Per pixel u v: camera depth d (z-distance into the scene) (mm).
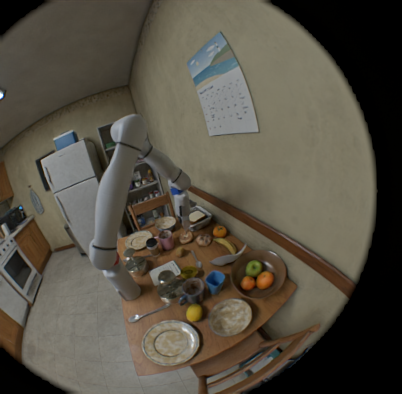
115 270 443
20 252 1207
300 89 135
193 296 375
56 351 353
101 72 1177
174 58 549
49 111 1491
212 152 667
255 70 231
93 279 1455
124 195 389
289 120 223
